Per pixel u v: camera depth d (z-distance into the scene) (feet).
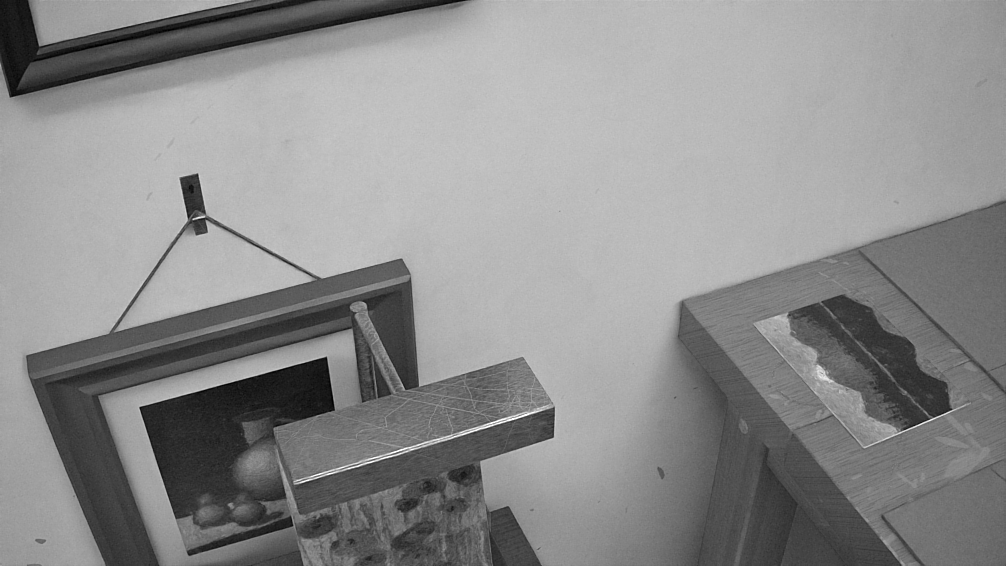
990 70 2.883
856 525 2.300
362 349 2.105
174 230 2.180
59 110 1.935
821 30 2.553
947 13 2.689
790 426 2.491
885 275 2.923
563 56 2.312
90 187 2.049
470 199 2.433
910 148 2.928
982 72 2.874
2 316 2.125
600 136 2.475
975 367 2.630
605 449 3.139
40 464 2.375
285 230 2.287
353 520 2.288
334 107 2.168
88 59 1.840
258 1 1.915
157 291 2.245
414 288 2.516
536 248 2.592
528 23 2.231
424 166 2.335
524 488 3.096
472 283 2.576
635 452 3.205
